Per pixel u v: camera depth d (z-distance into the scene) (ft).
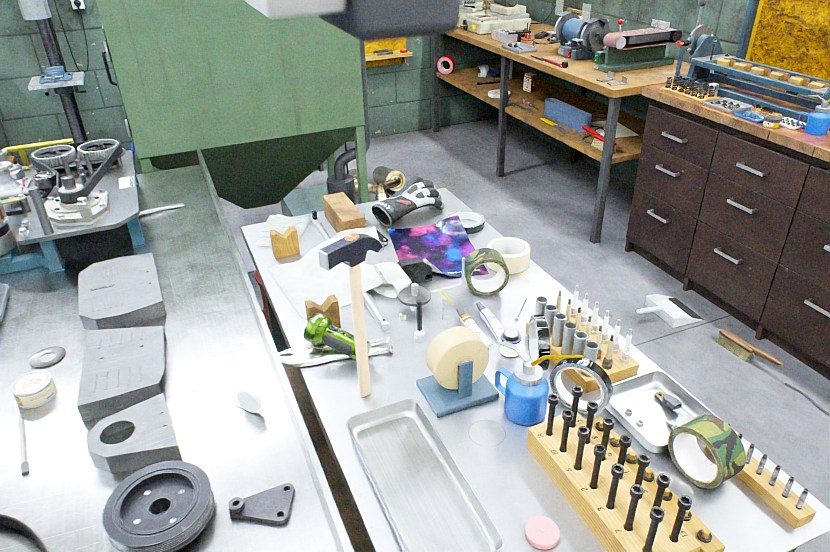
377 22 1.052
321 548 2.984
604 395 3.595
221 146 7.696
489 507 3.201
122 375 3.910
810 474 6.803
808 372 8.225
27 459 3.507
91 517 3.166
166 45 6.938
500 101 13.283
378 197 11.837
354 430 3.653
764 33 9.732
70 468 3.444
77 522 3.142
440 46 16.141
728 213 8.744
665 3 11.488
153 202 6.468
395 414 3.750
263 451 3.517
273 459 3.465
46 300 4.913
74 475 3.401
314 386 4.024
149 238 5.778
